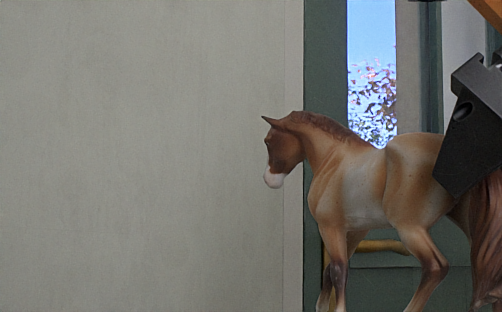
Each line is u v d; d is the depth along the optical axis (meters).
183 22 0.884
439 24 1.449
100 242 0.765
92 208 0.760
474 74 0.394
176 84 0.868
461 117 0.402
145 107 0.827
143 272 0.807
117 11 0.806
